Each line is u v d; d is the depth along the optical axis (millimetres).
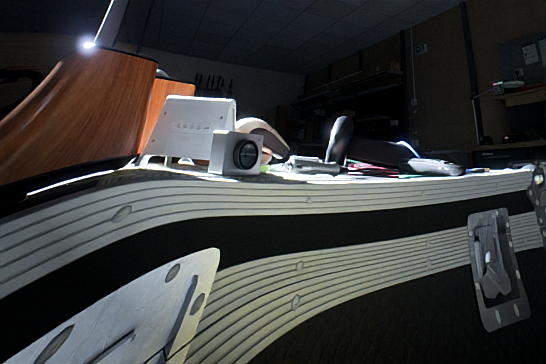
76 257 234
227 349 257
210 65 6997
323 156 4699
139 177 263
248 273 269
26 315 228
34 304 229
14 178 318
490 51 3766
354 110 5761
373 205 360
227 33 5497
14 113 359
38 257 230
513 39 3552
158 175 285
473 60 3924
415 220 383
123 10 1220
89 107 347
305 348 281
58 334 229
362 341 306
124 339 244
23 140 323
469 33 4086
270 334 270
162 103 501
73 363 240
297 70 7734
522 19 3523
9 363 224
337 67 6935
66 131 334
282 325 275
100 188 245
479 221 453
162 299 254
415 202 392
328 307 295
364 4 4411
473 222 428
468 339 368
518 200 499
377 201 364
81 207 237
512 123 3187
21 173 319
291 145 4607
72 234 235
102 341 244
